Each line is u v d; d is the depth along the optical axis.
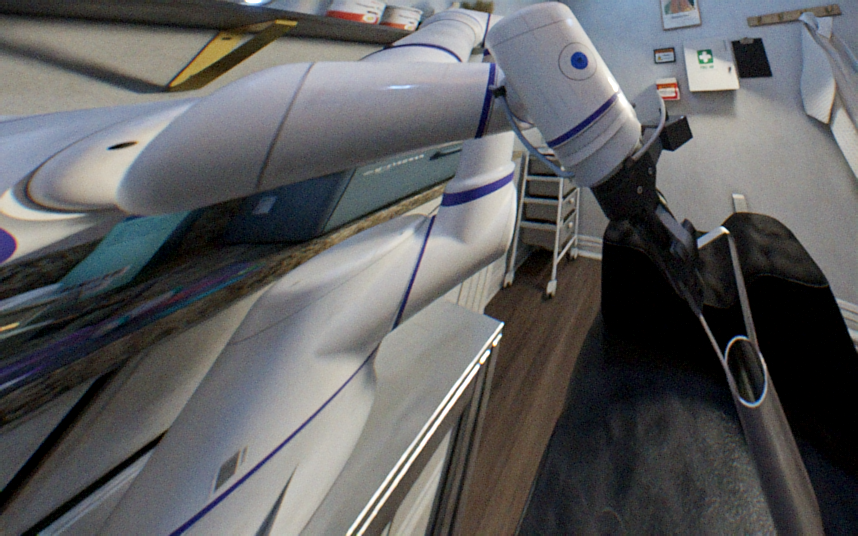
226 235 0.631
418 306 0.440
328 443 0.391
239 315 0.494
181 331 0.464
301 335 0.373
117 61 0.641
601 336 0.465
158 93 0.662
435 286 0.450
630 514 0.316
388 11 0.877
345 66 0.183
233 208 0.675
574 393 0.406
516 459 0.803
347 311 0.394
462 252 0.477
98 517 0.440
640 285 0.460
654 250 0.195
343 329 0.390
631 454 0.345
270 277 0.500
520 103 0.192
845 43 1.326
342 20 0.709
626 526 0.311
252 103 0.150
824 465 0.343
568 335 1.046
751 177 1.280
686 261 0.164
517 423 0.859
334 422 0.396
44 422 0.416
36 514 0.422
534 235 1.386
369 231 0.481
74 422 0.432
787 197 1.207
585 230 1.506
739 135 1.360
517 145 1.530
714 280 0.467
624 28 1.897
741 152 1.331
